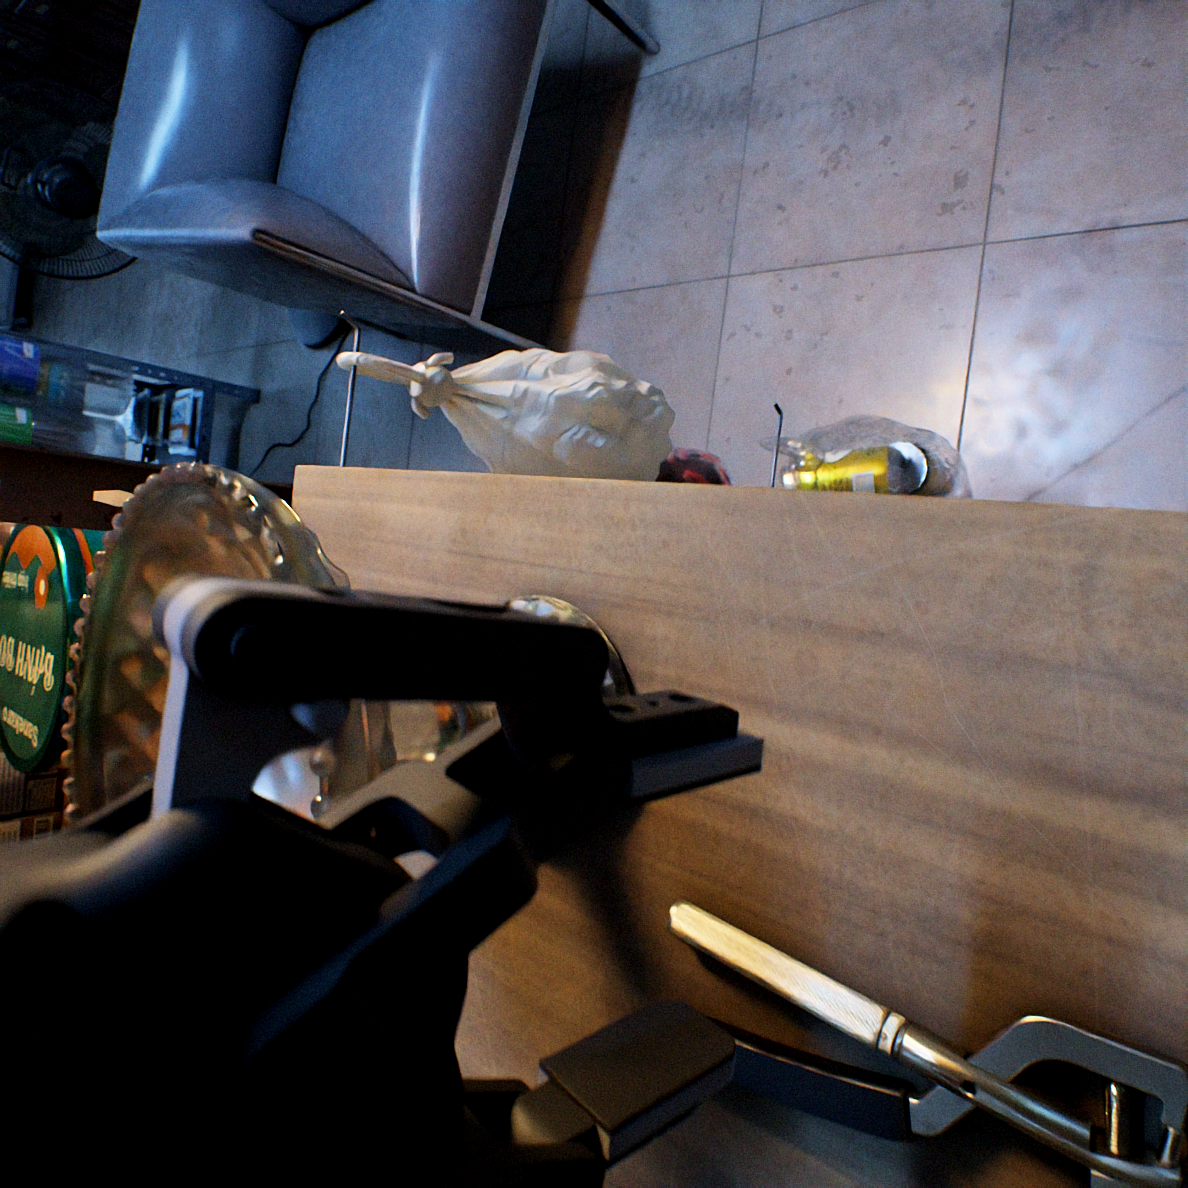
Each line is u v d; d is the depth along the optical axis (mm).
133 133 1429
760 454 1376
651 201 1550
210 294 2774
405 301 1301
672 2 1539
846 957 246
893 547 243
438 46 1256
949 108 1194
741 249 1417
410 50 1270
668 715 139
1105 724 205
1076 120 1082
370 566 413
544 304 1722
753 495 274
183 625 87
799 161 1351
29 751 540
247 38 1431
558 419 599
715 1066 155
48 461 399
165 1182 87
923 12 1224
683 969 283
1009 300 1131
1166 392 1006
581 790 121
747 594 274
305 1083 88
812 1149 249
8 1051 67
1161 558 199
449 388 559
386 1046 104
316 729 92
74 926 80
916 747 236
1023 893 215
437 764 128
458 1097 115
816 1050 250
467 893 103
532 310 1744
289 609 88
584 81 1678
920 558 237
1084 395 1066
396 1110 107
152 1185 86
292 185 1499
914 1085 231
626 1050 157
